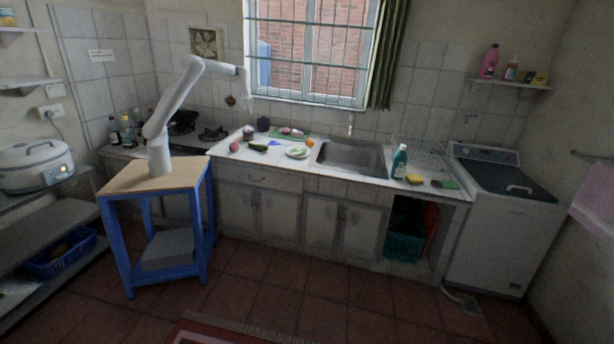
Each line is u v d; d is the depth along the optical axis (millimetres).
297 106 1902
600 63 1194
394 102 1746
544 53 1485
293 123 1959
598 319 1052
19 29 1074
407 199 1889
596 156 1072
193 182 1178
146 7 1861
